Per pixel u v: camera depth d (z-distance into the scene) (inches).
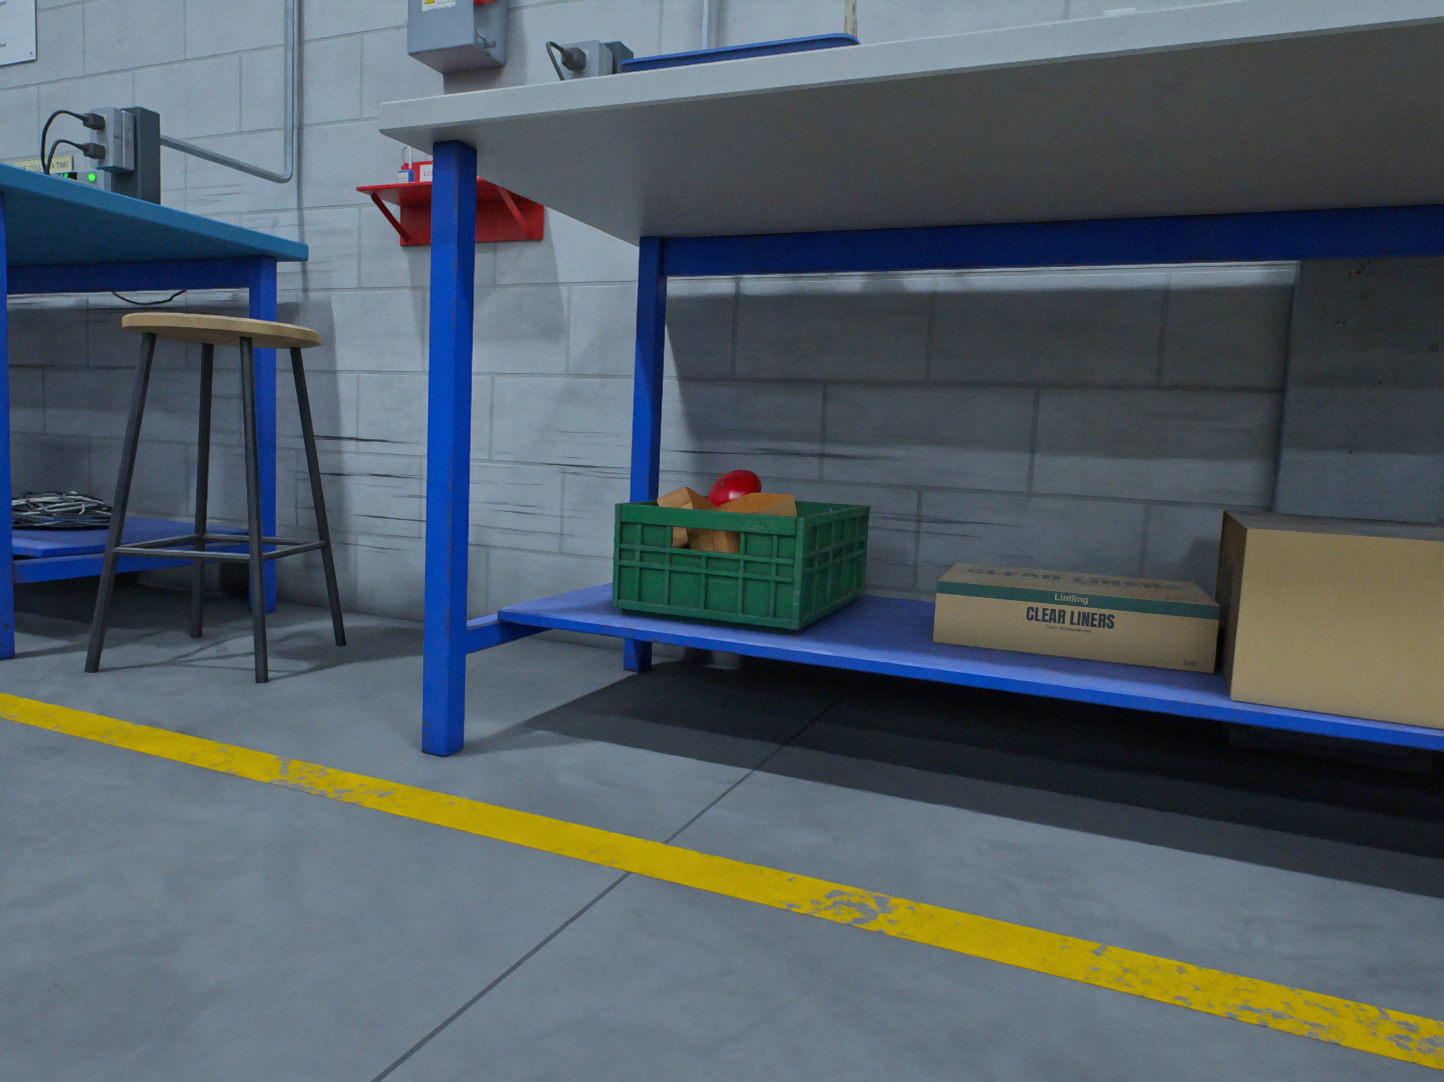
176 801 46.05
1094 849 45.49
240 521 100.18
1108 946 36.35
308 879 38.78
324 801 46.90
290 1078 26.94
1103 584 54.57
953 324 70.41
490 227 85.23
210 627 85.02
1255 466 63.41
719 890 39.41
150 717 58.74
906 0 70.16
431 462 52.91
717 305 77.59
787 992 32.35
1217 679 47.55
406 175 83.99
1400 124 42.29
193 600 80.04
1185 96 40.24
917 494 72.29
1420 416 58.08
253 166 88.87
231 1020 29.42
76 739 54.14
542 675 73.56
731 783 52.05
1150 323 65.29
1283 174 50.22
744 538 53.88
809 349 74.83
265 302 89.26
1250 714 42.17
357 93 90.41
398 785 49.35
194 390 101.52
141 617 87.88
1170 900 40.53
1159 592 52.28
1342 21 33.61
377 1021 29.71
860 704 69.50
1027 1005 32.25
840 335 73.78
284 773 50.28
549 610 57.76
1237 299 63.17
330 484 95.00
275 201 95.31
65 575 74.29
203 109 98.28
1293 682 42.13
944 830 46.93
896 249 66.33
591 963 33.57
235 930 34.63
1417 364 57.96
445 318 51.89
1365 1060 30.10
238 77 96.11
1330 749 61.14
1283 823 49.99
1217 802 52.66
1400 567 40.19
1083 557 67.99
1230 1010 32.45
